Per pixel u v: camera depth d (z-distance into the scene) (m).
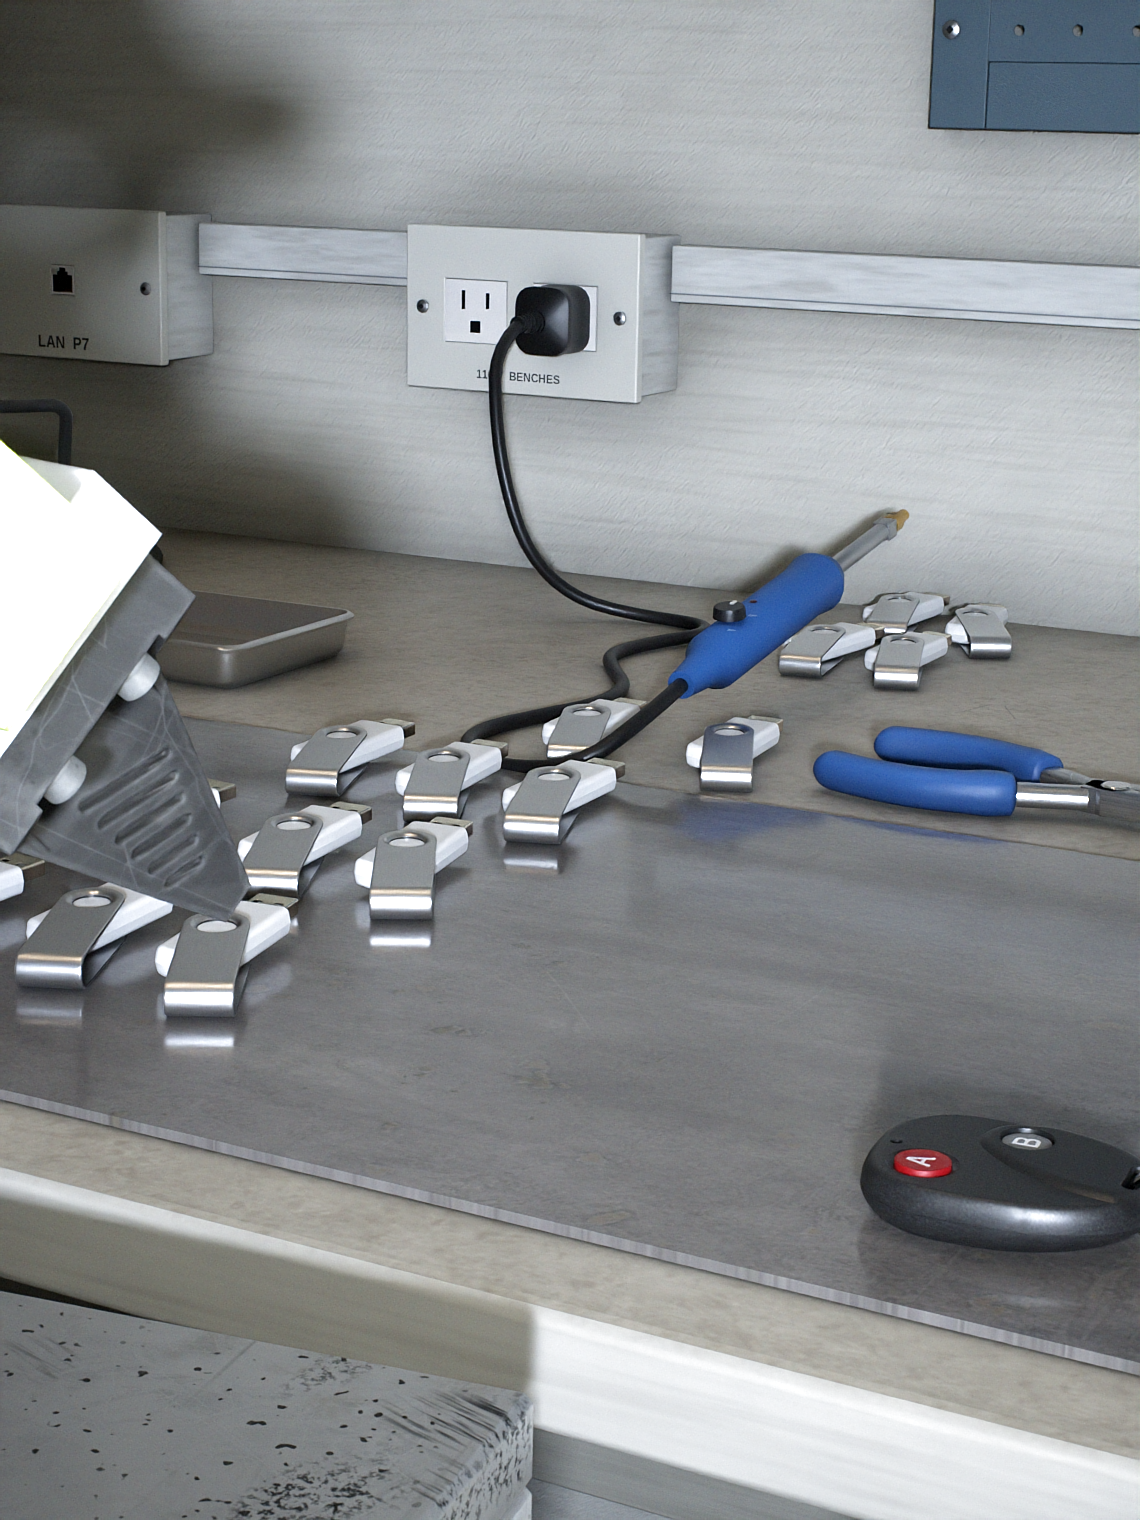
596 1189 0.546
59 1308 0.448
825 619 1.161
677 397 1.219
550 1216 0.532
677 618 1.133
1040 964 0.693
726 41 1.172
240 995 0.654
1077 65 1.085
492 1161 0.559
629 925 0.719
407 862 0.735
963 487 1.162
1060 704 1.006
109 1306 0.549
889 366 1.167
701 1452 0.486
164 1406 0.415
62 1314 0.445
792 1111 0.590
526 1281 0.510
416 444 1.291
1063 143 1.110
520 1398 0.420
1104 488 1.132
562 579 1.139
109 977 0.670
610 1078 0.607
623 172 1.209
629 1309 0.499
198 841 0.334
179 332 1.309
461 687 1.015
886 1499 0.469
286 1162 0.559
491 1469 0.406
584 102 1.211
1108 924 0.728
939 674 1.054
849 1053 0.626
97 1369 0.427
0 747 0.280
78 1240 0.549
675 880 0.761
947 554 1.172
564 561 1.265
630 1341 0.489
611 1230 0.526
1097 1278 0.509
